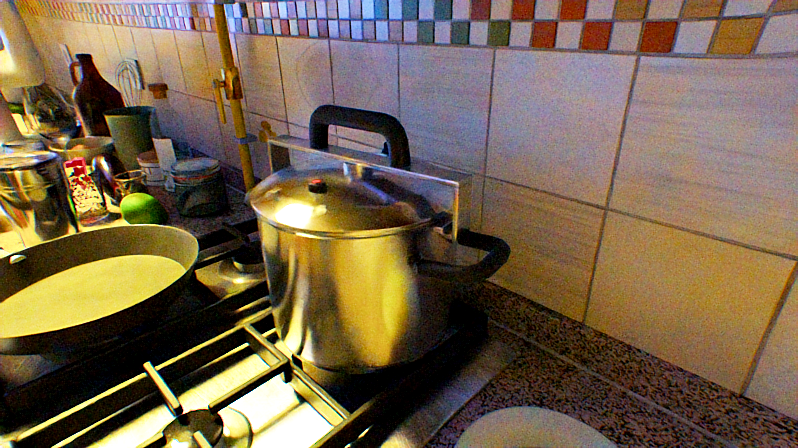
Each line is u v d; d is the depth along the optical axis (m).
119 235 0.687
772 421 0.416
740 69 0.358
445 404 0.481
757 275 0.394
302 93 0.785
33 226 0.707
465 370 0.526
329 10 0.666
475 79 0.528
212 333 0.593
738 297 0.410
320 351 0.454
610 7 0.406
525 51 0.474
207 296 0.618
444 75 0.557
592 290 0.509
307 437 0.447
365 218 0.393
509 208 0.551
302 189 0.437
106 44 1.455
